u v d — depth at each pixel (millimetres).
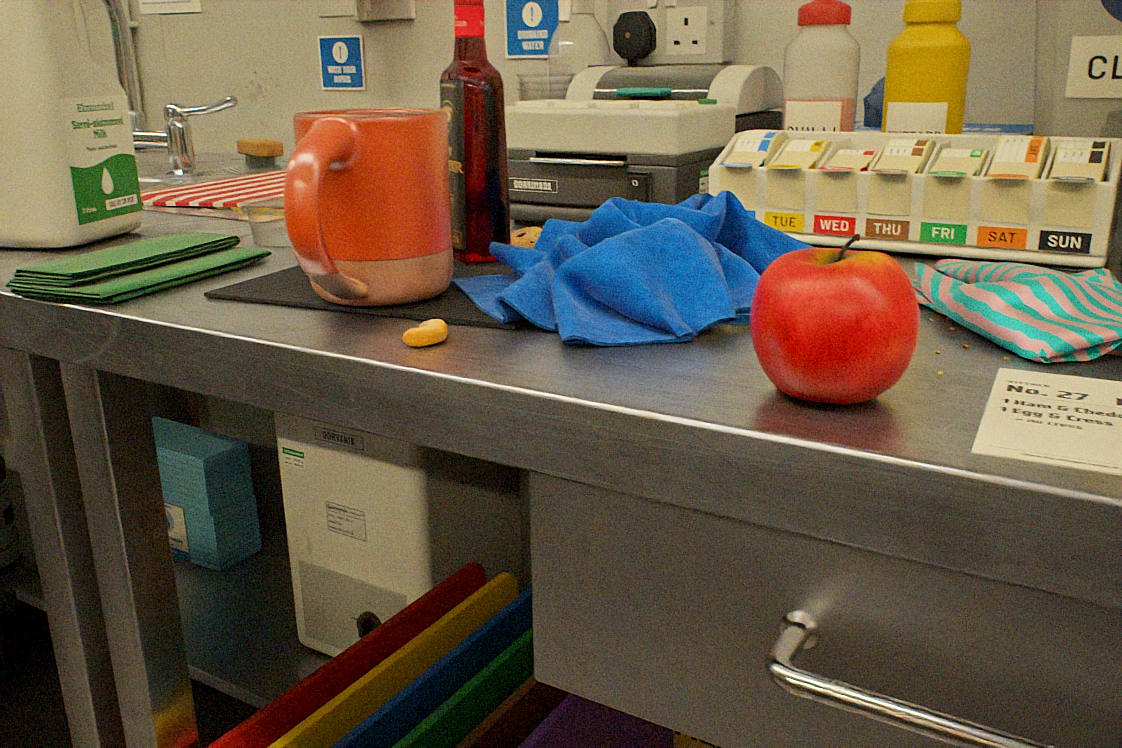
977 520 342
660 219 570
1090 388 417
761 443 378
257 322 548
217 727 1627
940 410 397
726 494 392
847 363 382
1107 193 614
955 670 384
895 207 682
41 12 722
